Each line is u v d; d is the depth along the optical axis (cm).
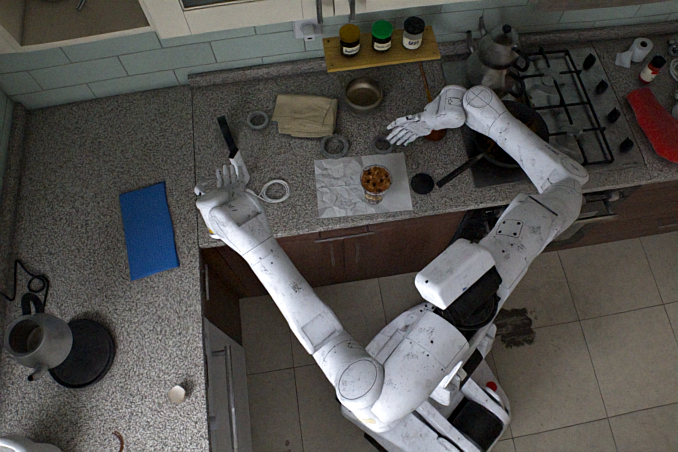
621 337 229.8
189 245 151.0
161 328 141.6
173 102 170.7
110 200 156.7
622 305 235.6
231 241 106.0
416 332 85.6
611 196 166.1
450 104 130.9
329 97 170.1
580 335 230.3
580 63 176.7
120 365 137.6
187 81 172.6
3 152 156.1
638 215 204.5
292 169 160.9
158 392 135.0
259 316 233.7
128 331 141.2
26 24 111.0
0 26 103.3
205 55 162.6
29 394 134.3
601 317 233.5
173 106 170.1
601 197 170.0
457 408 195.3
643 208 197.1
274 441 213.3
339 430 215.1
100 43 149.3
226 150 163.5
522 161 122.9
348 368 88.0
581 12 169.8
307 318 105.4
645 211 201.1
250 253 105.8
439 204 156.3
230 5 105.6
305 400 219.7
